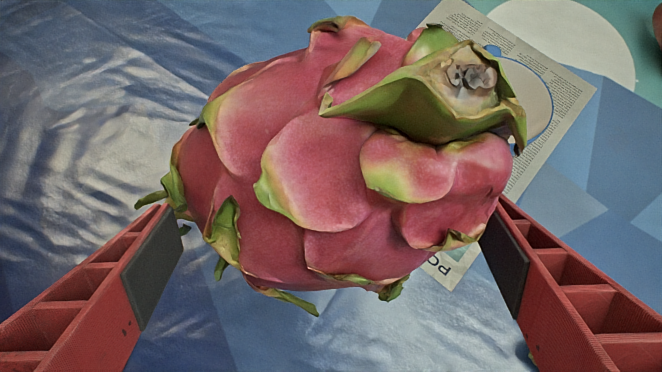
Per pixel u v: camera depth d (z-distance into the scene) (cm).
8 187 42.9
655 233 43.4
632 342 6.8
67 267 40.7
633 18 51.8
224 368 38.3
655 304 41.2
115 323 8.6
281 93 9.2
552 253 8.9
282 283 11.2
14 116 45.4
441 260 41.9
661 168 45.7
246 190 9.4
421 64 6.1
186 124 45.7
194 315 39.7
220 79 47.5
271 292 13.5
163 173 43.9
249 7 50.6
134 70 47.5
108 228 41.9
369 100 6.5
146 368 38.1
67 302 8.0
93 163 44.0
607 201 44.3
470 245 42.4
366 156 7.4
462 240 8.4
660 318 7.1
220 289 40.5
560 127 46.8
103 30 49.0
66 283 8.6
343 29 10.3
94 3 50.1
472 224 8.8
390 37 8.4
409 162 7.3
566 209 43.9
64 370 7.1
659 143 46.6
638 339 6.8
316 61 9.1
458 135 7.1
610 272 42.0
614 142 46.5
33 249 41.1
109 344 8.4
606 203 44.3
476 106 6.4
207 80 47.4
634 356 6.9
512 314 9.6
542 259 9.0
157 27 49.4
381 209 8.1
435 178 7.3
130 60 47.9
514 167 45.2
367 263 9.4
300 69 9.3
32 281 40.2
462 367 38.9
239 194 9.5
